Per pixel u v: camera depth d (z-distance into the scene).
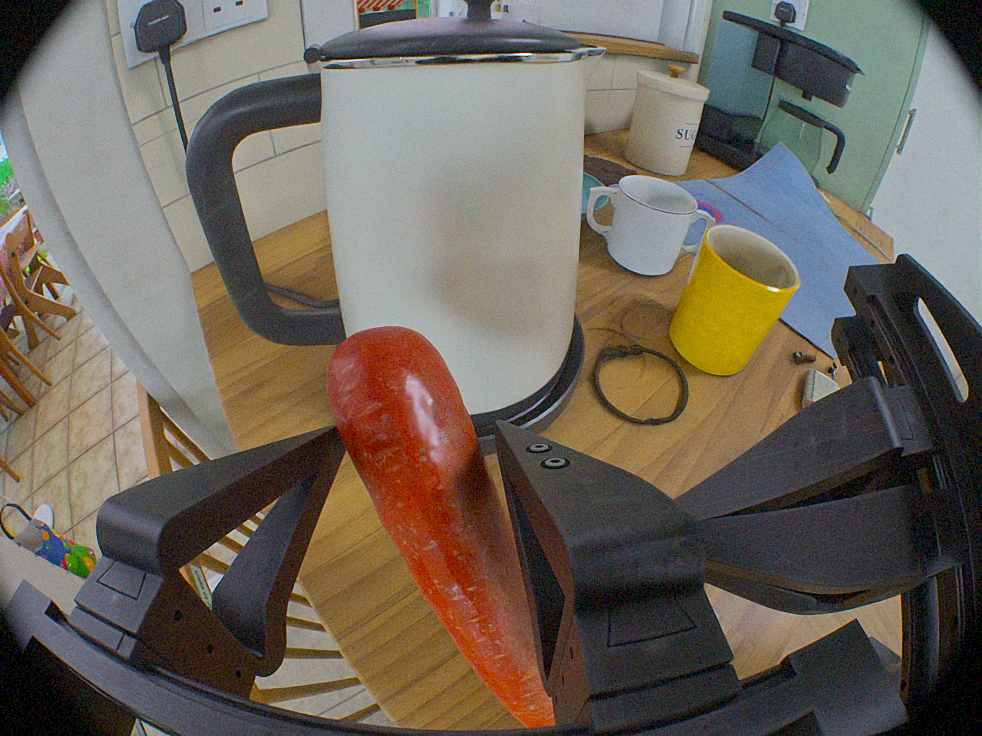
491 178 0.138
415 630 0.176
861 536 0.050
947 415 0.055
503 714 0.148
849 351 0.105
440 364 0.115
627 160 0.589
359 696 0.744
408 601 0.187
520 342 0.201
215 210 0.149
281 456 0.085
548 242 0.172
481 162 0.133
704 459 0.246
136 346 0.382
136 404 1.269
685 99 0.460
